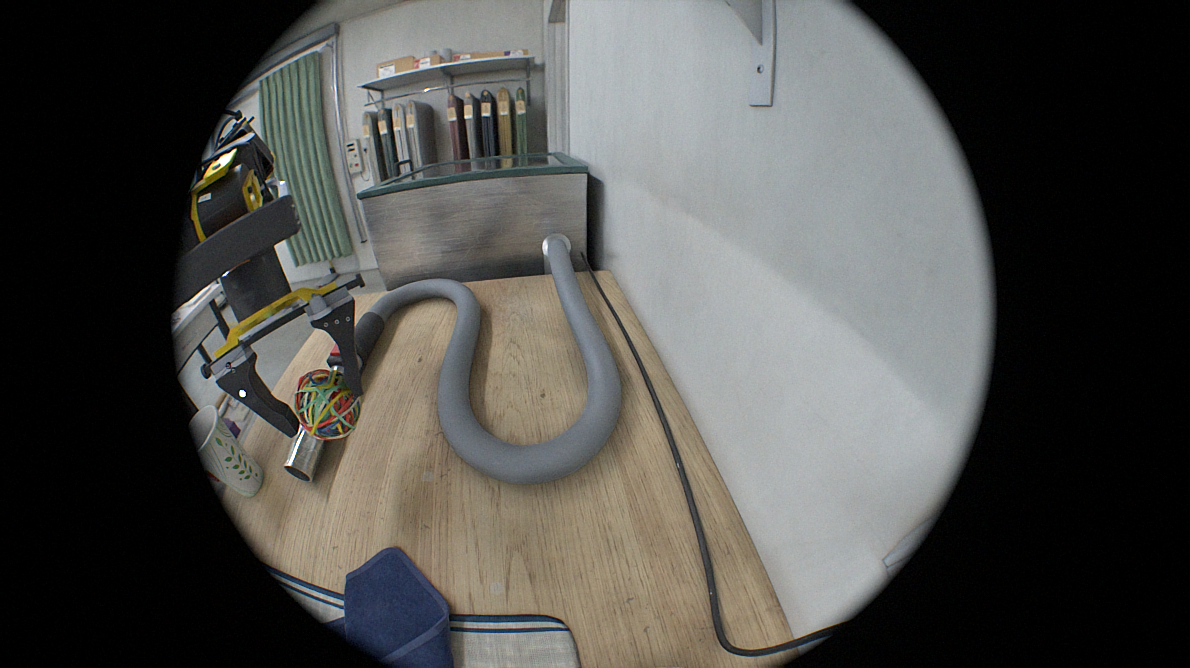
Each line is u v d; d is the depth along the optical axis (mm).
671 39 244
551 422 330
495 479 266
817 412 151
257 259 133
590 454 269
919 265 81
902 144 74
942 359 70
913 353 87
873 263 108
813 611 104
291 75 1310
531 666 115
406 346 436
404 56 1730
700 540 205
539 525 228
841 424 130
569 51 845
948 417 62
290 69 1264
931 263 74
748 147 188
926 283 78
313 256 2315
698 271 295
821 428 146
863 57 72
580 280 623
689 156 275
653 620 152
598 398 314
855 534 100
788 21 105
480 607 158
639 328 483
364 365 383
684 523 226
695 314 311
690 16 197
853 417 122
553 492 258
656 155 351
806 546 137
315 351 410
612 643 136
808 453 155
